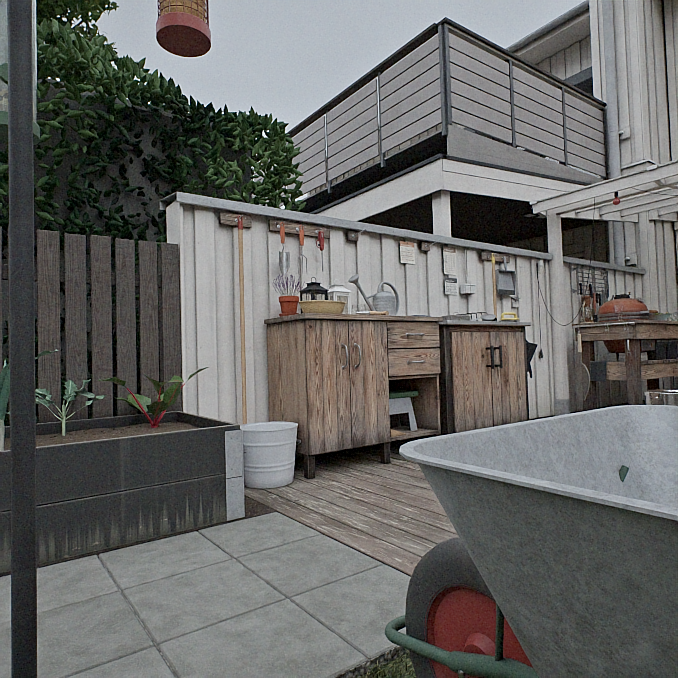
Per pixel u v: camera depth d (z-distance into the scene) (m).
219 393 2.960
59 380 2.460
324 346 2.805
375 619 1.272
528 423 0.738
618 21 6.415
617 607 0.406
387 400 3.058
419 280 3.973
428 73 4.904
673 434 0.874
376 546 1.752
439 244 4.127
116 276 2.637
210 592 1.446
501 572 0.500
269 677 1.054
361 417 2.935
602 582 0.408
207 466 2.034
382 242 3.734
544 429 0.753
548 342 4.964
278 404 2.996
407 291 3.861
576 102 6.117
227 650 1.156
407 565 1.588
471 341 3.577
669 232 6.527
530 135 5.510
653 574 0.369
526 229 7.412
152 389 2.716
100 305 2.584
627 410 0.905
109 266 2.618
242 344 2.948
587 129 6.243
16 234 0.514
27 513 0.507
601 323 4.645
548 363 4.966
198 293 2.891
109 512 1.815
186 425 2.488
